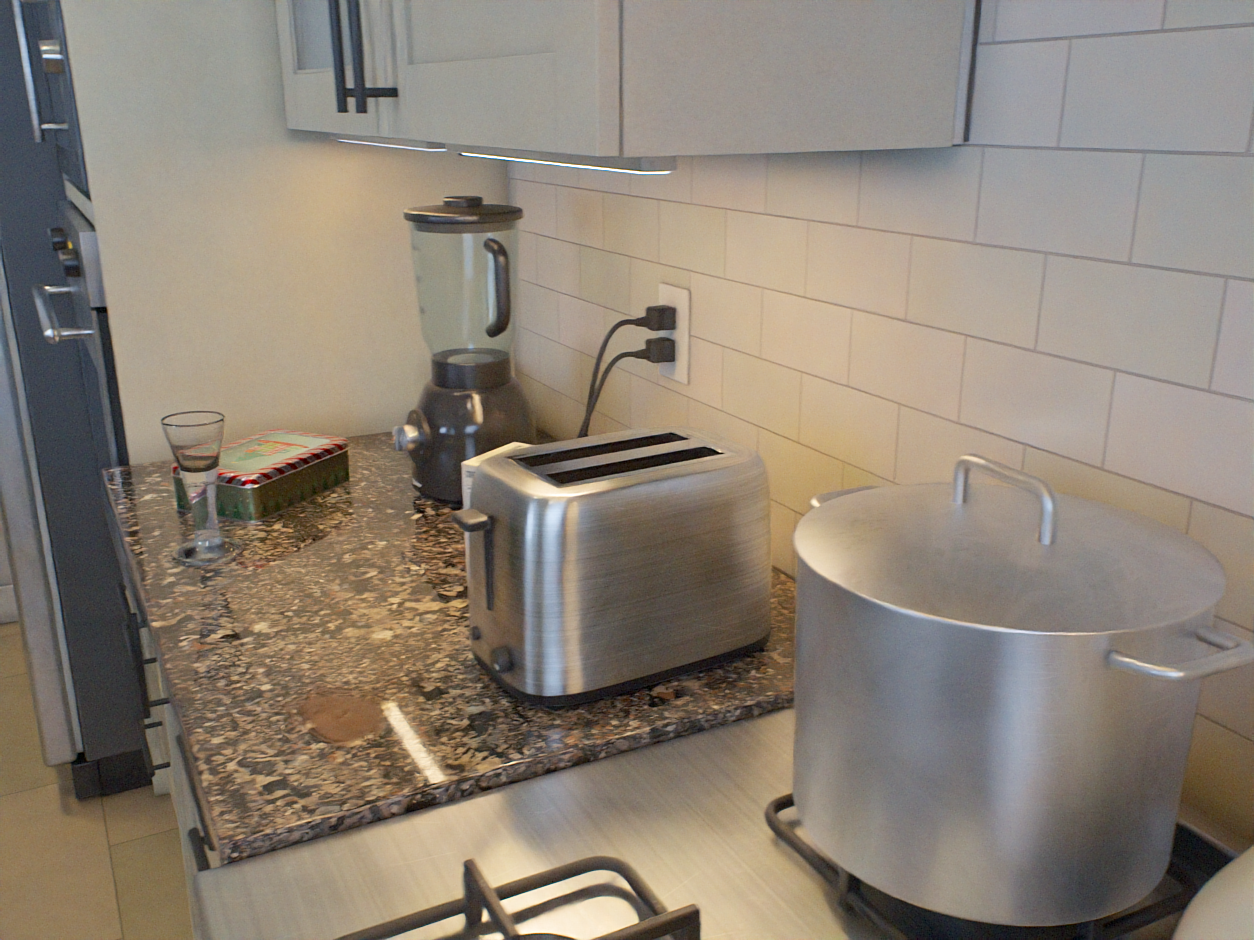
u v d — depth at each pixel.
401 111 1.186
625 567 0.979
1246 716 0.803
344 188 1.716
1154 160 0.803
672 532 0.996
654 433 1.118
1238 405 0.774
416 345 1.830
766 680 1.046
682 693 1.023
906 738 0.677
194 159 1.615
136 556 1.341
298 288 1.725
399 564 1.313
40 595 2.325
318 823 0.852
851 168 1.086
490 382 1.480
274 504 1.464
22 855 2.323
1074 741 0.648
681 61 0.822
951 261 0.987
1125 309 0.840
